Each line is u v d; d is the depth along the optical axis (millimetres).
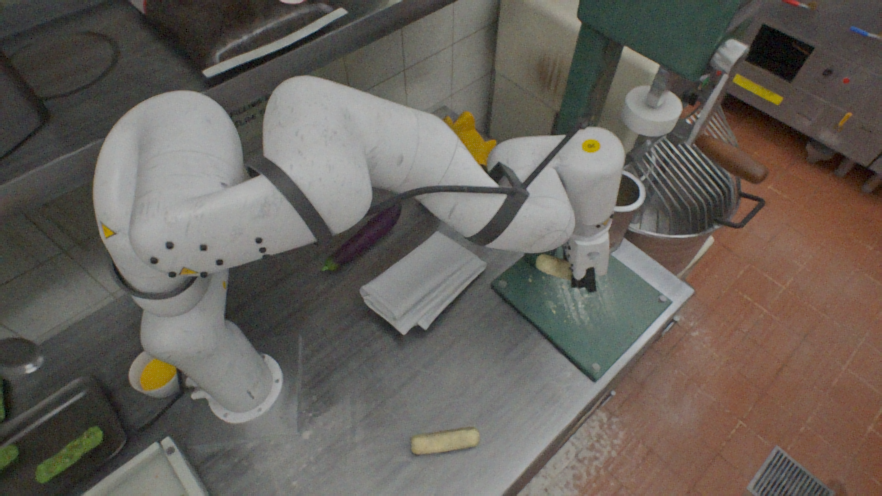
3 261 816
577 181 567
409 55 1155
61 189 536
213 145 431
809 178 2426
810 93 2271
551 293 1009
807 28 2141
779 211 2308
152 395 861
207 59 564
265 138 417
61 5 654
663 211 1616
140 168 418
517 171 563
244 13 585
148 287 530
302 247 1085
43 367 929
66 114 555
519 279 1027
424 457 845
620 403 1801
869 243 2209
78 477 796
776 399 1813
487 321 989
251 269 1053
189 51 577
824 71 2164
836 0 2014
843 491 1643
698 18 497
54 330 964
